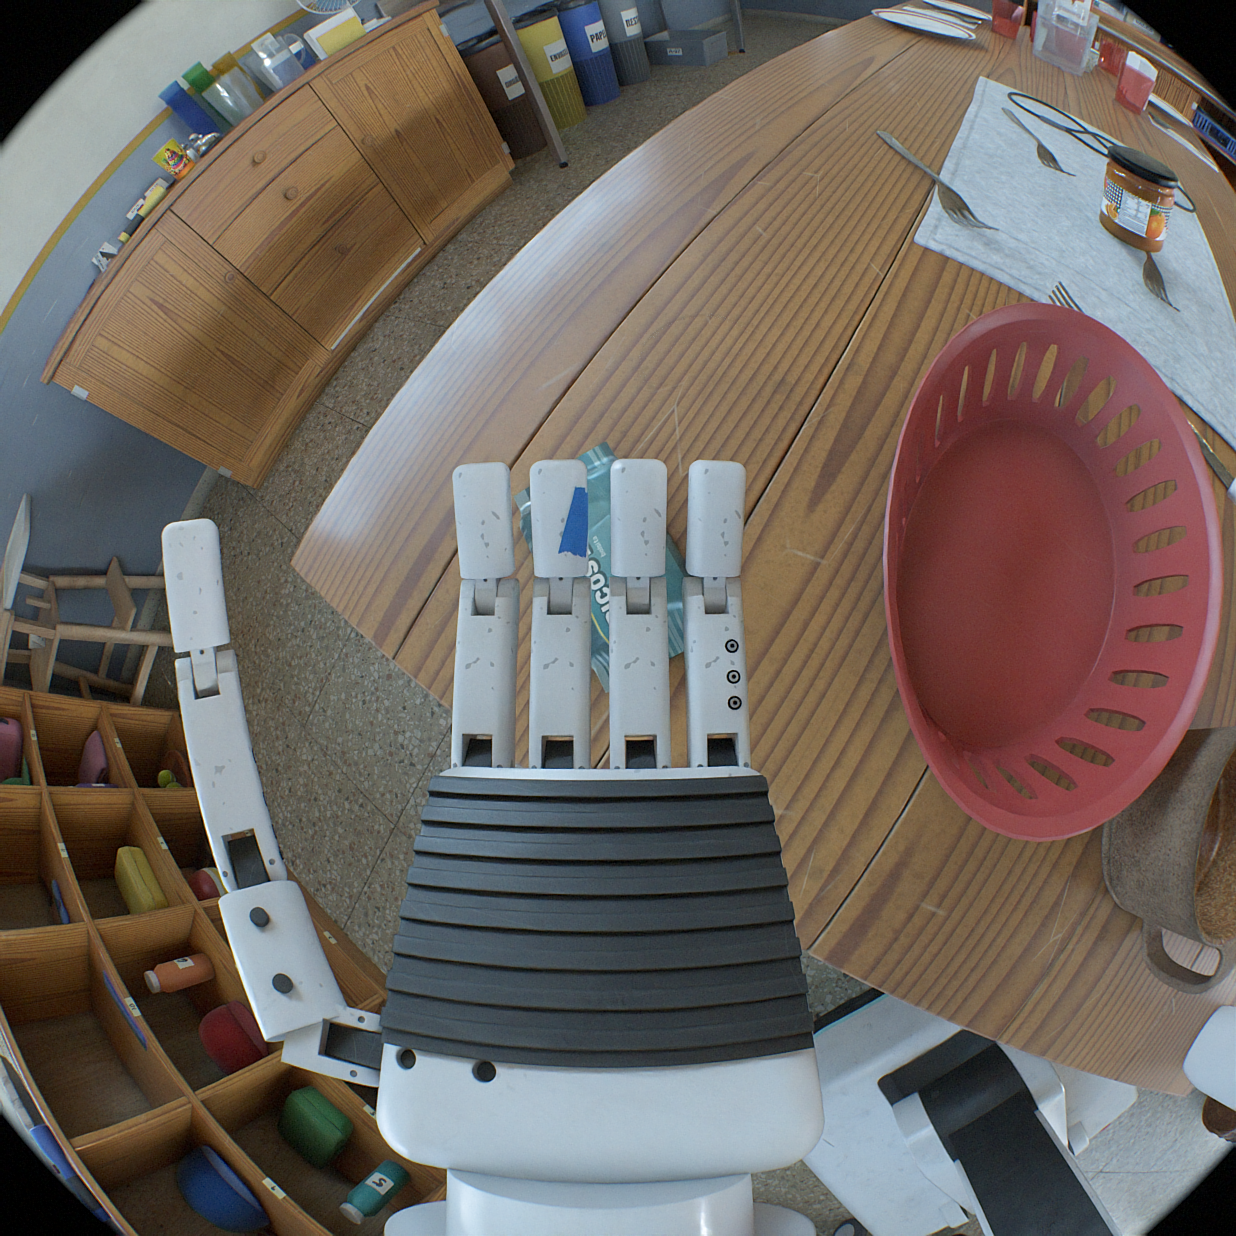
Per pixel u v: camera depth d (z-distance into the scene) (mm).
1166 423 126
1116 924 137
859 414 217
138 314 682
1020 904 157
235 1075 434
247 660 1246
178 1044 537
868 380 219
